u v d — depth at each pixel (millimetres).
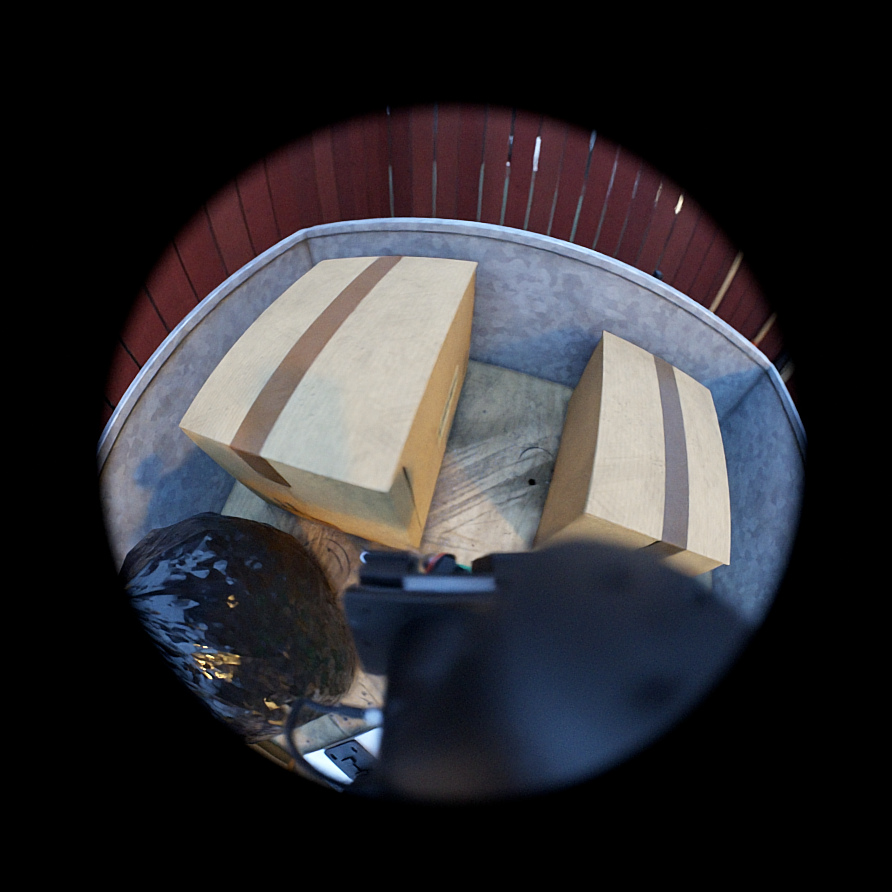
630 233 842
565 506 339
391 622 114
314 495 272
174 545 157
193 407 239
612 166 571
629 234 850
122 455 185
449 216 1092
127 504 198
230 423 228
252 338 296
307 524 440
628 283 351
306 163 455
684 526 247
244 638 162
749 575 270
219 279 460
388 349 274
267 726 133
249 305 370
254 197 391
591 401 382
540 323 497
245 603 183
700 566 254
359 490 220
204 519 225
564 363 559
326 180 591
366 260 399
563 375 588
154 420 242
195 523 204
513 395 587
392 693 76
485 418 555
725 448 450
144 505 235
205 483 383
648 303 363
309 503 316
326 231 397
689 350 391
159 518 269
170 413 273
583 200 801
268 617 204
